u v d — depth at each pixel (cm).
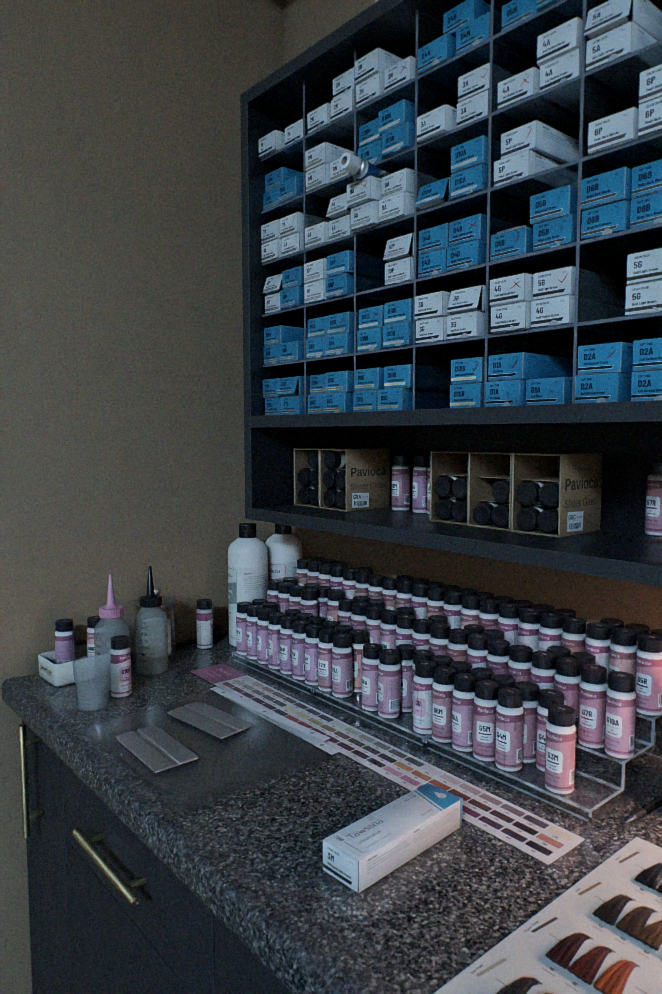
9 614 122.9
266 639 126.5
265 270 125.5
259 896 65.0
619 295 86.5
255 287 124.3
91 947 103.5
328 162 110.6
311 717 106.4
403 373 99.7
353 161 97.8
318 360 118.5
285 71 112.2
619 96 81.5
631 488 96.8
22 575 123.9
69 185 124.9
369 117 106.2
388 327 101.0
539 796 83.2
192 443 144.1
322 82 113.9
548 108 84.9
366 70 101.5
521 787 85.4
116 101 129.4
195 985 78.2
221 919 66.7
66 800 108.5
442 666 96.6
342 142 116.2
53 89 122.1
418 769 89.8
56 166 123.2
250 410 125.3
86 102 125.9
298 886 66.7
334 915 62.7
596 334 88.1
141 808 80.8
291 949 58.7
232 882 67.1
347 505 120.7
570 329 83.9
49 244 123.3
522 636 100.6
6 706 123.5
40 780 118.2
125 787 85.3
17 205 119.5
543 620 98.0
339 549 147.0
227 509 150.6
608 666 92.3
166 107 135.8
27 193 120.4
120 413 133.7
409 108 96.7
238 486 152.0
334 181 108.8
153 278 136.3
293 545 145.8
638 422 76.7
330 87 115.5
